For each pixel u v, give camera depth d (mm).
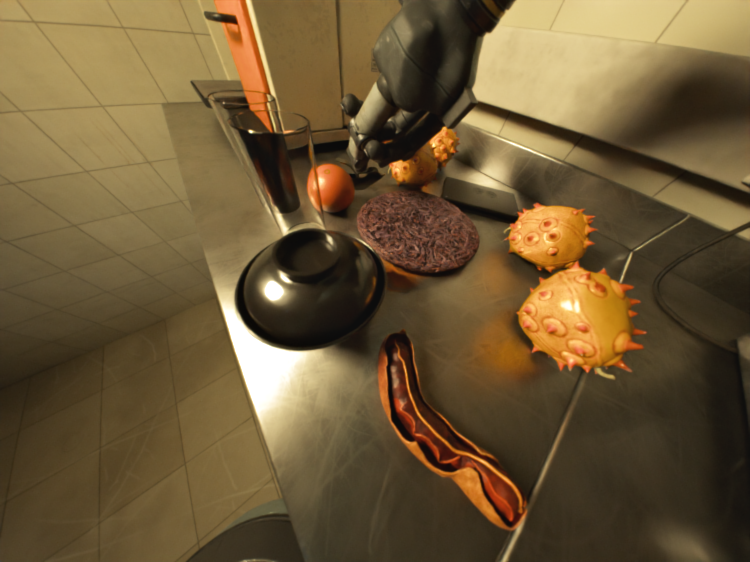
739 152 203
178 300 988
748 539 121
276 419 140
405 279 235
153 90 530
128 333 936
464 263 242
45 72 419
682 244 284
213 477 680
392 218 272
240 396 841
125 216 663
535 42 287
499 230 325
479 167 474
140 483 648
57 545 544
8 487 598
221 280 208
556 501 127
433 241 251
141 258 772
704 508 130
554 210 226
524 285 251
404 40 145
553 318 159
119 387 808
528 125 376
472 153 472
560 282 165
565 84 283
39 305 666
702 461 148
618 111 257
